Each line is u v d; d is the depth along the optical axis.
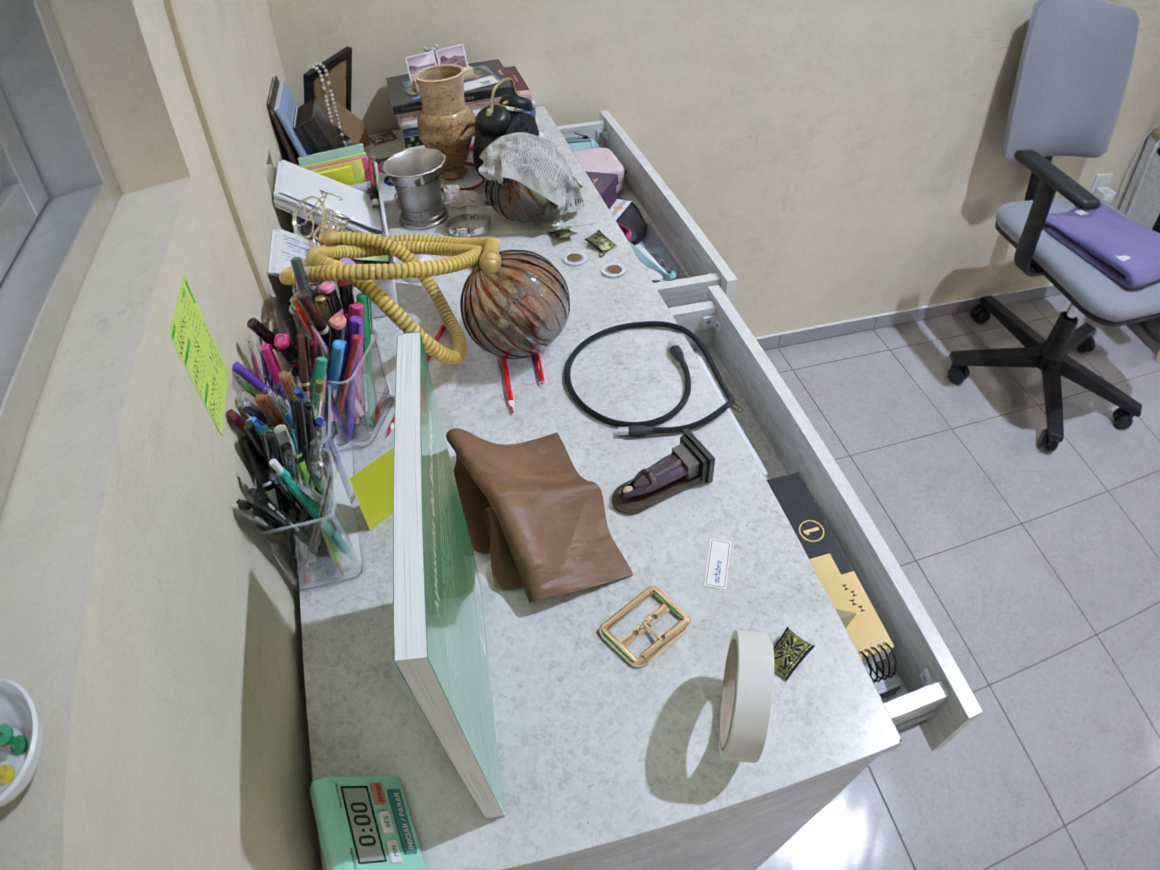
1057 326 1.693
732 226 1.625
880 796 1.157
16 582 0.286
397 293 0.907
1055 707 1.231
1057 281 1.450
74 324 0.417
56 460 0.336
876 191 1.646
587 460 0.711
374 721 0.539
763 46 1.312
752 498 0.673
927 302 1.985
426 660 0.286
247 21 0.858
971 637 1.352
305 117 0.998
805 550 0.666
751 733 0.451
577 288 0.898
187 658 0.373
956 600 1.412
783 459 0.822
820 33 1.313
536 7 1.162
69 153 0.473
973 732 1.218
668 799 0.493
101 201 0.490
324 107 1.111
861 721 0.523
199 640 0.397
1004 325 1.909
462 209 1.041
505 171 0.900
